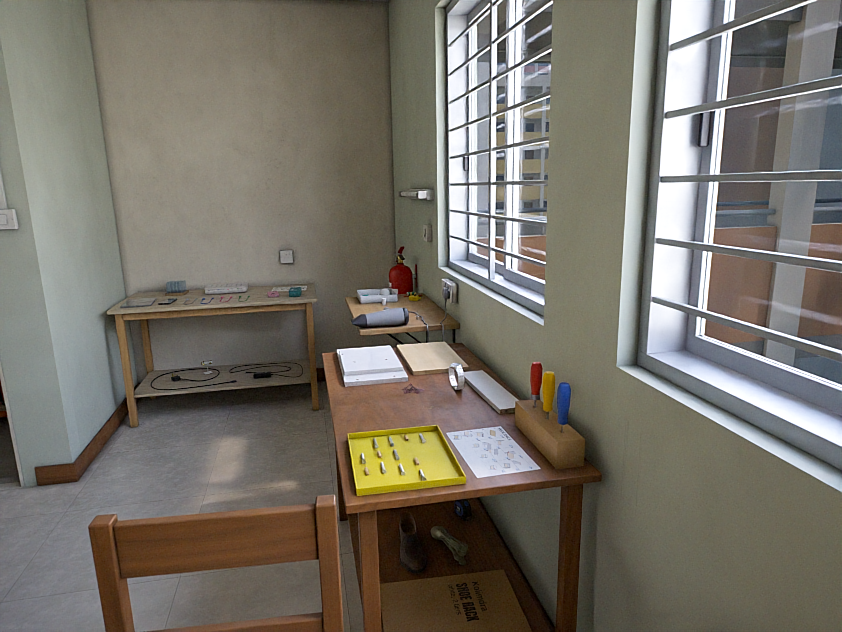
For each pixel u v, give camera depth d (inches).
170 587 82.77
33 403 109.27
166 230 152.74
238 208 155.10
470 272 100.38
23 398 108.72
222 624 40.59
